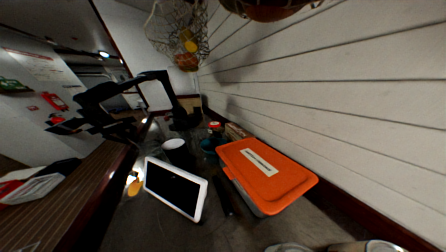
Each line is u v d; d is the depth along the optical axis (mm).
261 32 297
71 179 1190
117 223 235
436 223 152
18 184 1024
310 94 239
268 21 109
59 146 1340
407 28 129
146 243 204
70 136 1441
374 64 155
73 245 183
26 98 1143
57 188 1090
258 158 294
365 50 158
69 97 1620
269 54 297
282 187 213
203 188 196
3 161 1502
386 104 157
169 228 225
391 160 169
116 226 230
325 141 243
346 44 173
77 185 1117
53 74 1503
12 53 1156
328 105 217
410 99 140
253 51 342
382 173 182
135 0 610
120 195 294
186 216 222
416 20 122
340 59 183
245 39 357
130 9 665
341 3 164
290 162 276
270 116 366
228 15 394
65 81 1647
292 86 269
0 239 734
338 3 169
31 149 1247
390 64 145
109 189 287
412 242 168
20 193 993
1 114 1014
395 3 129
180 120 678
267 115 377
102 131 326
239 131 471
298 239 205
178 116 703
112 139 339
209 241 205
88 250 197
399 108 149
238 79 463
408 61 133
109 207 265
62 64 1697
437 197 145
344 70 183
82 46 1621
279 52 271
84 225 209
